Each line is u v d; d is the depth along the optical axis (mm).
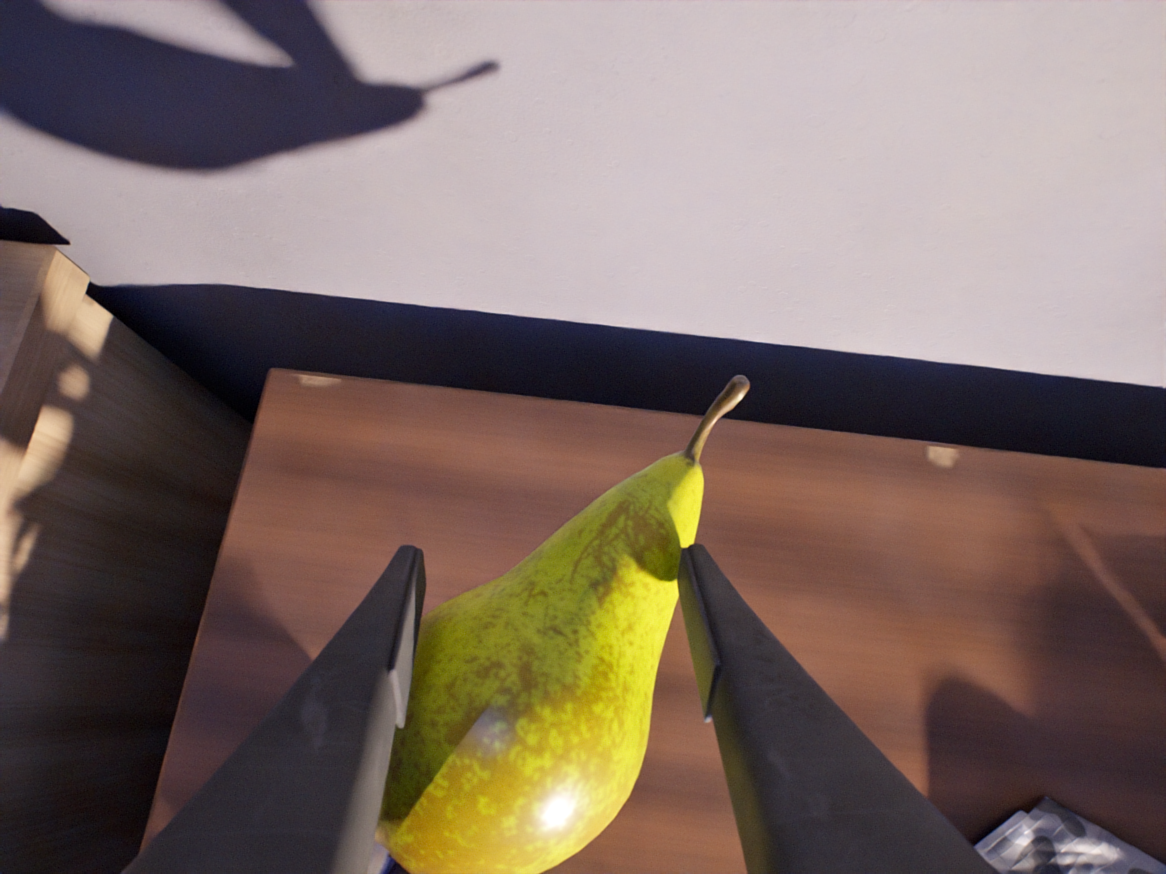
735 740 114
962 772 266
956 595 285
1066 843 249
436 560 290
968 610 283
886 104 193
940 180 217
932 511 295
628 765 143
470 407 309
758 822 102
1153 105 182
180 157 251
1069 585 286
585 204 249
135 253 320
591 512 161
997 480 299
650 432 305
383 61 200
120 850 399
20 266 284
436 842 131
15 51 212
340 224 279
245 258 312
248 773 101
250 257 311
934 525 293
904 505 296
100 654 366
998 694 274
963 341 305
